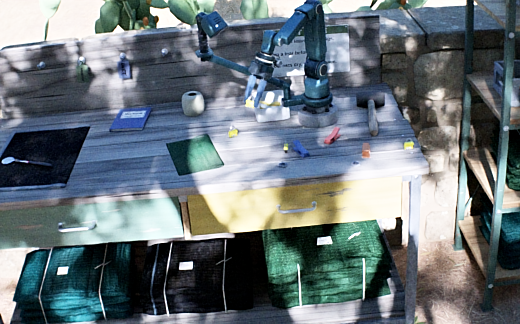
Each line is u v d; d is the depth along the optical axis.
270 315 2.832
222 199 2.502
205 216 2.528
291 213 2.540
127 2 4.711
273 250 2.893
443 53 3.128
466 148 3.261
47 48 2.964
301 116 2.795
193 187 2.455
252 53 3.026
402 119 2.796
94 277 2.870
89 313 2.827
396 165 2.481
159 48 2.994
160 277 2.879
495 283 3.025
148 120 2.955
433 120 3.268
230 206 2.516
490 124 3.297
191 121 2.915
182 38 2.981
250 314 2.846
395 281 2.958
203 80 3.066
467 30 3.017
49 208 2.484
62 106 3.080
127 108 3.079
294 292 2.836
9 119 3.081
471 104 3.237
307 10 2.585
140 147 2.743
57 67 3.003
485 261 3.125
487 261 3.123
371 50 3.046
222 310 2.856
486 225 3.217
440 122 3.295
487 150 3.253
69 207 2.486
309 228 2.998
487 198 3.221
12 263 3.486
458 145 3.351
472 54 3.065
